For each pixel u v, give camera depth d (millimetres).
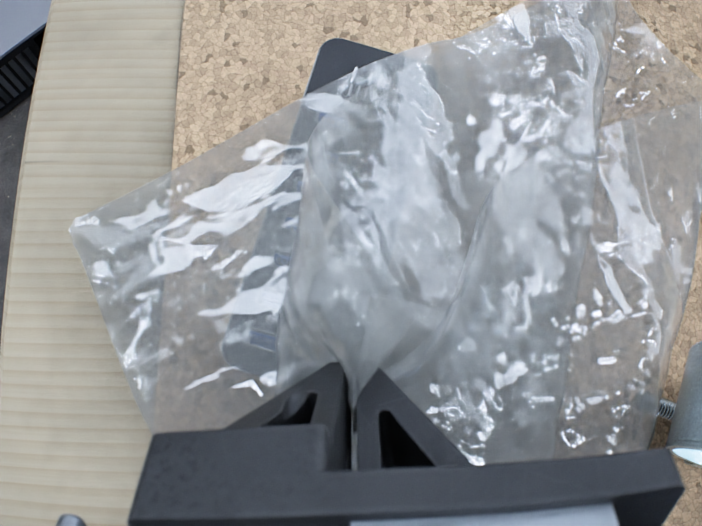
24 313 201
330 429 103
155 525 84
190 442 93
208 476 87
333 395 118
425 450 115
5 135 1153
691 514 195
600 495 77
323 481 84
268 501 83
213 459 90
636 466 80
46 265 205
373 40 228
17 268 204
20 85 1138
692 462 177
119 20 228
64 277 204
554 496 78
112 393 197
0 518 185
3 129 1156
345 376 136
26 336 199
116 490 190
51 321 201
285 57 224
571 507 79
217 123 217
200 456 90
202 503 84
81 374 198
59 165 213
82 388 197
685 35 239
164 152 217
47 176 212
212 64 222
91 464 191
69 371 198
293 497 83
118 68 223
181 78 220
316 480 85
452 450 114
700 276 214
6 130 1156
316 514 80
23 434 192
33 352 198
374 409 125
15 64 1078
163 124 219
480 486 81
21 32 1026
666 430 201
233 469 88
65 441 193
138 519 83
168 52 226
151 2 230
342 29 228
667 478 77
